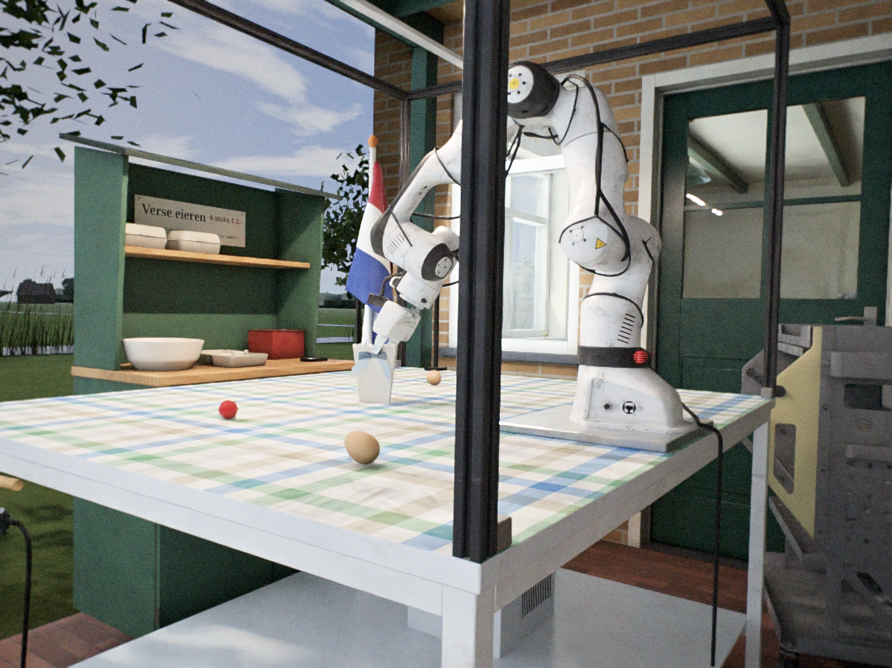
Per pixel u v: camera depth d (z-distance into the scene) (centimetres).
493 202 57.9
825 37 263.4
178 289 232.6
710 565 288.0
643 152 303.1
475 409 58.4
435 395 172.6
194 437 111.5
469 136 58.2
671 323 309.0
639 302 123.5
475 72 58.3
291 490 80.6
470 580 59.0
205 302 241.7
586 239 116.1
